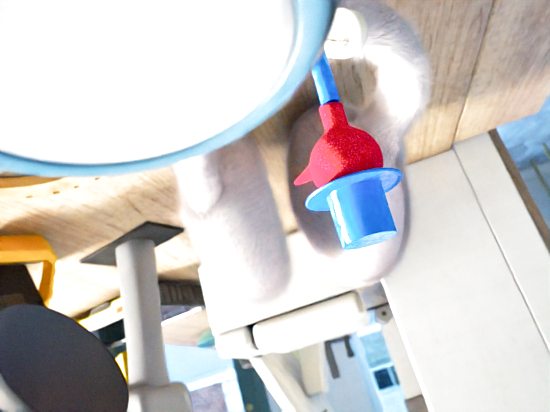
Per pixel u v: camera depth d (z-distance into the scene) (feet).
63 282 1.874
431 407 1.516
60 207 1.329
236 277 0.993
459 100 1.422
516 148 9.488
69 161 0.198
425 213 1.699
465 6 1.032
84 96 0.167
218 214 0.935
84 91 0.165
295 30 0.169
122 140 0.197
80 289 2.007
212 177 0.884
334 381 10.468
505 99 1.503
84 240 1.573
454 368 1.534
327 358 4.607
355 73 1.144
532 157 10.292
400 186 1.012
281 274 1.035
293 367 3.366
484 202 1.667
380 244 0.999
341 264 1.099
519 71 1.364
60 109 0.170
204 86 0.181
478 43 1.176
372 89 1.230
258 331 1.960
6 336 0.405
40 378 0.424
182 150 0.215
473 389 1.505
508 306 1.554
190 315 3.079
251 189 0.957
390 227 0.480
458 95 1.392
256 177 0.963
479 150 1.725
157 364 1.542
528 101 1.565
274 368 2.782
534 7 1.106
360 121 1.093
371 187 0.488
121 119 0.185
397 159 1.020
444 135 1.623
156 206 1.494
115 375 0.453
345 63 1.097
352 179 0.478
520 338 1.520
